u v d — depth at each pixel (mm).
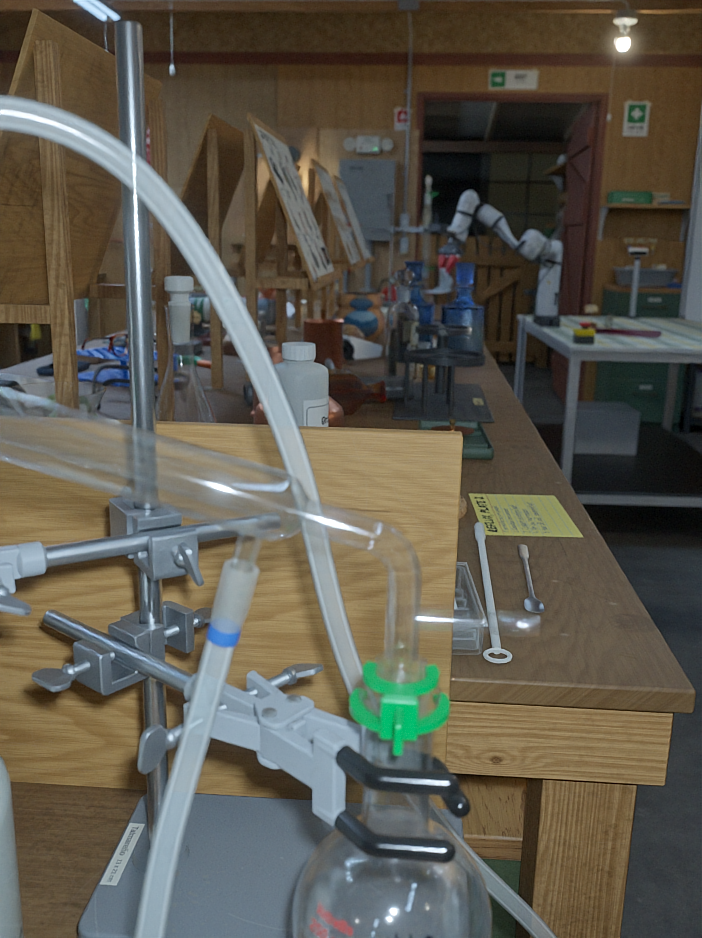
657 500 3513
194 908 492
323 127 5832
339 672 598
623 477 3741
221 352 1749
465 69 5680
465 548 891
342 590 583
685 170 5729
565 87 5661
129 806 611
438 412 1556
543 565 849
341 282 3687
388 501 566
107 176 1253
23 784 633
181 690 446
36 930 501
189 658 604
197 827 560
